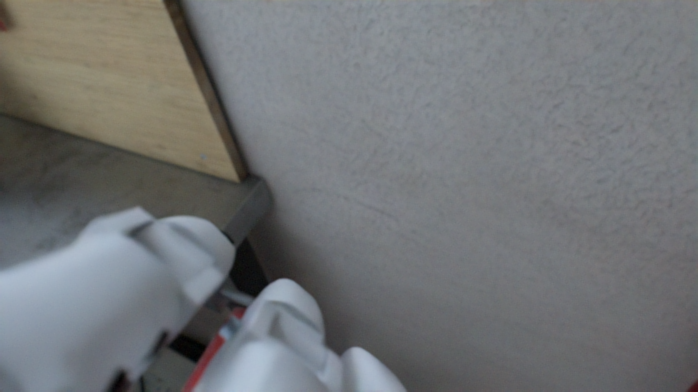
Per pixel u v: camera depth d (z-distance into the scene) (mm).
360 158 436
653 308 400
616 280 396
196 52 420
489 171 376
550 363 539
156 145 552
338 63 368
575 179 343
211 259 68
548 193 364
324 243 580
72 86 544
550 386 578
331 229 549
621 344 455
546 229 392
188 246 66
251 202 517
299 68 390
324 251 595
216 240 75
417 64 335
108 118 559
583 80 288
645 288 388
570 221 374
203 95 442
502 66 306
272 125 461
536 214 385
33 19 481
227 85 449
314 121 429
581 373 524
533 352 539
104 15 422
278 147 482
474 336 575
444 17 301
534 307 477
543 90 305
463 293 518
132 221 56
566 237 388
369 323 688
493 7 282
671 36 248
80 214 527
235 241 508
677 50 252
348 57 359
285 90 417
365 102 384
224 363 52
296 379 51
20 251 500
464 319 557
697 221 320
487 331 552
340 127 419
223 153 496
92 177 570
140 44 428
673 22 243
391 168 426
